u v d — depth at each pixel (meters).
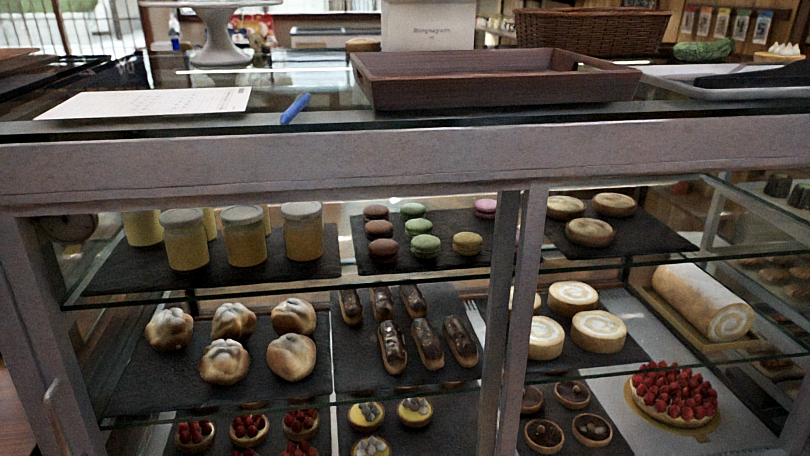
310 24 5.335
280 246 0.777
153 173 0.522
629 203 0.873
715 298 0.884
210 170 0.529
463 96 0.582
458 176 0.571
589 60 0.705
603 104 0.651
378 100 0.567
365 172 0.554
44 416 0.623
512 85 0.585
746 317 0.880
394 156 0.551
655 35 0.979
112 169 0.514
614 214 0.869
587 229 0.778
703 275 0.945
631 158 0.593
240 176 0.536
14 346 0.579
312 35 4.783
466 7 0.891
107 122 0.569
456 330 0.869
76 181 0.514
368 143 0.541
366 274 0.707
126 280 0.689
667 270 0.989
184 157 0.519
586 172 0.592
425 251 0.733
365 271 0.711
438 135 0.548
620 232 0.820
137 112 0.566
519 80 0.583
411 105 0.577
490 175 0.576
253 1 0.830
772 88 0.610
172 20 5.015
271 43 4.856
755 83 0.657
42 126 0.553
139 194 0.528
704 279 0.932
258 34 1.061
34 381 0.601
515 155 0.570
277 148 0.529
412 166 0.558
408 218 0.845
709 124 0.589
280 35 5.337
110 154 0.508
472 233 0.763
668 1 2.513
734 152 0.609
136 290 0.669
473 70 0.789
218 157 0.524
